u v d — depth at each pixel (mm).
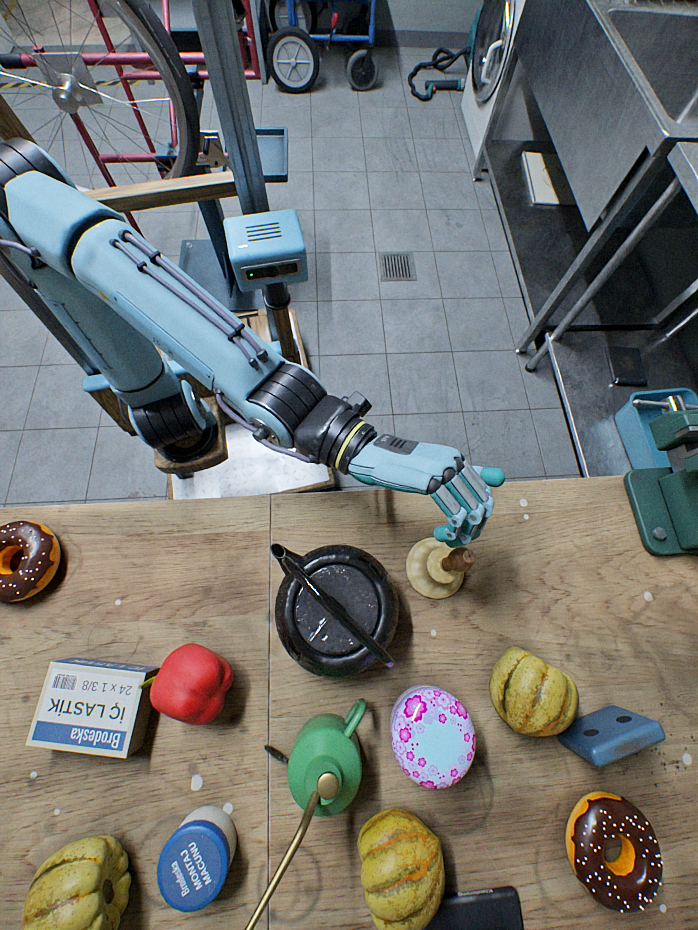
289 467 1314
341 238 1928
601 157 1101
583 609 521
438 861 371
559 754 461
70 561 514
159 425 747
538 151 1931
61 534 526
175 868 374
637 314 1584
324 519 550
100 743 412
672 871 423
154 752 444
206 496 1266
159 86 2315
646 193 1058
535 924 403
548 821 436
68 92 882
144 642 484
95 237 363
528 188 1827
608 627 514
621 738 400
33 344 1639
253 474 1300
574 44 1181
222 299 1748
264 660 484
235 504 552
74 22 2543
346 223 1966
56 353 1628
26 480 1431
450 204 2050
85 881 344
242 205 635
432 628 505
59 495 1418
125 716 422
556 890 414
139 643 484
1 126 672
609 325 1564
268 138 1376
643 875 390
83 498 1418
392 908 337
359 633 346
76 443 1491
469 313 1797
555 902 410
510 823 434
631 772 456
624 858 411
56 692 427
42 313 696
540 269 1646
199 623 495
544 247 1694
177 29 2091
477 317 1791
